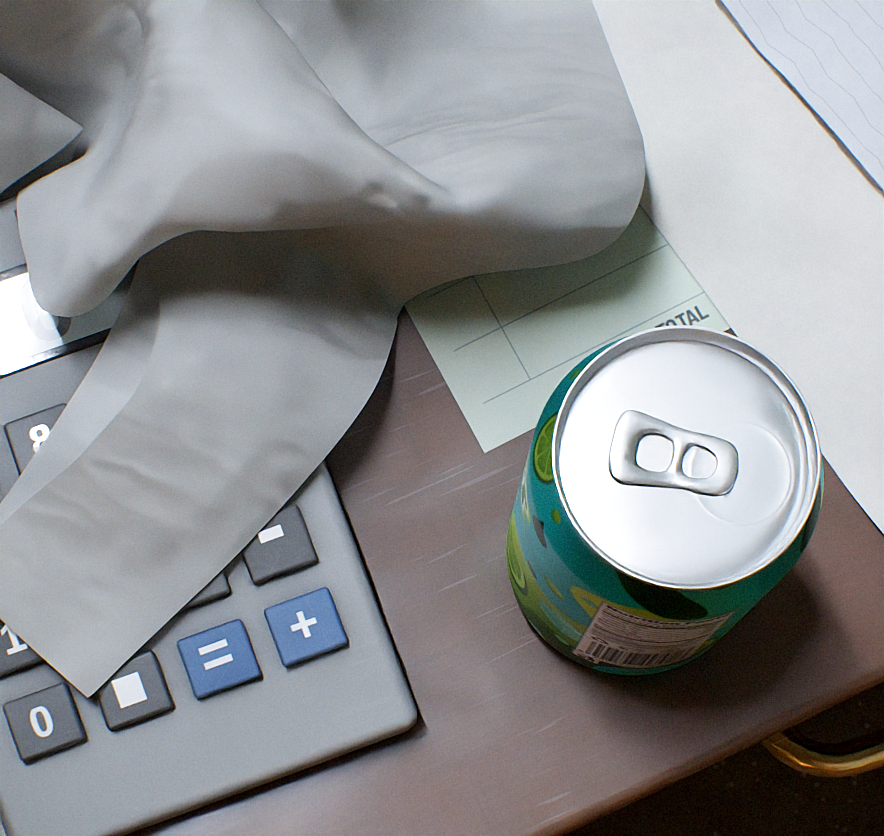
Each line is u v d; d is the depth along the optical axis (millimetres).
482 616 546
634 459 443
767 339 567
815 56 586
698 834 1243
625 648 494
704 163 579
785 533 442
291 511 528
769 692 543
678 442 444
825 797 1250
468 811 533
